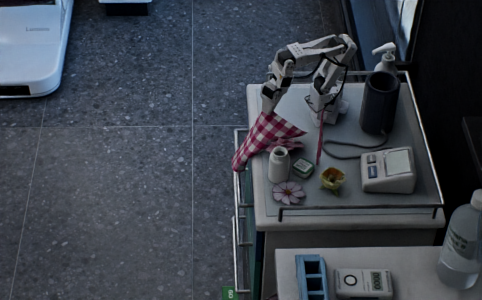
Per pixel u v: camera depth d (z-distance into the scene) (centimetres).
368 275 177.1
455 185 214.3
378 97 204.3
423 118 244.4
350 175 203.2
